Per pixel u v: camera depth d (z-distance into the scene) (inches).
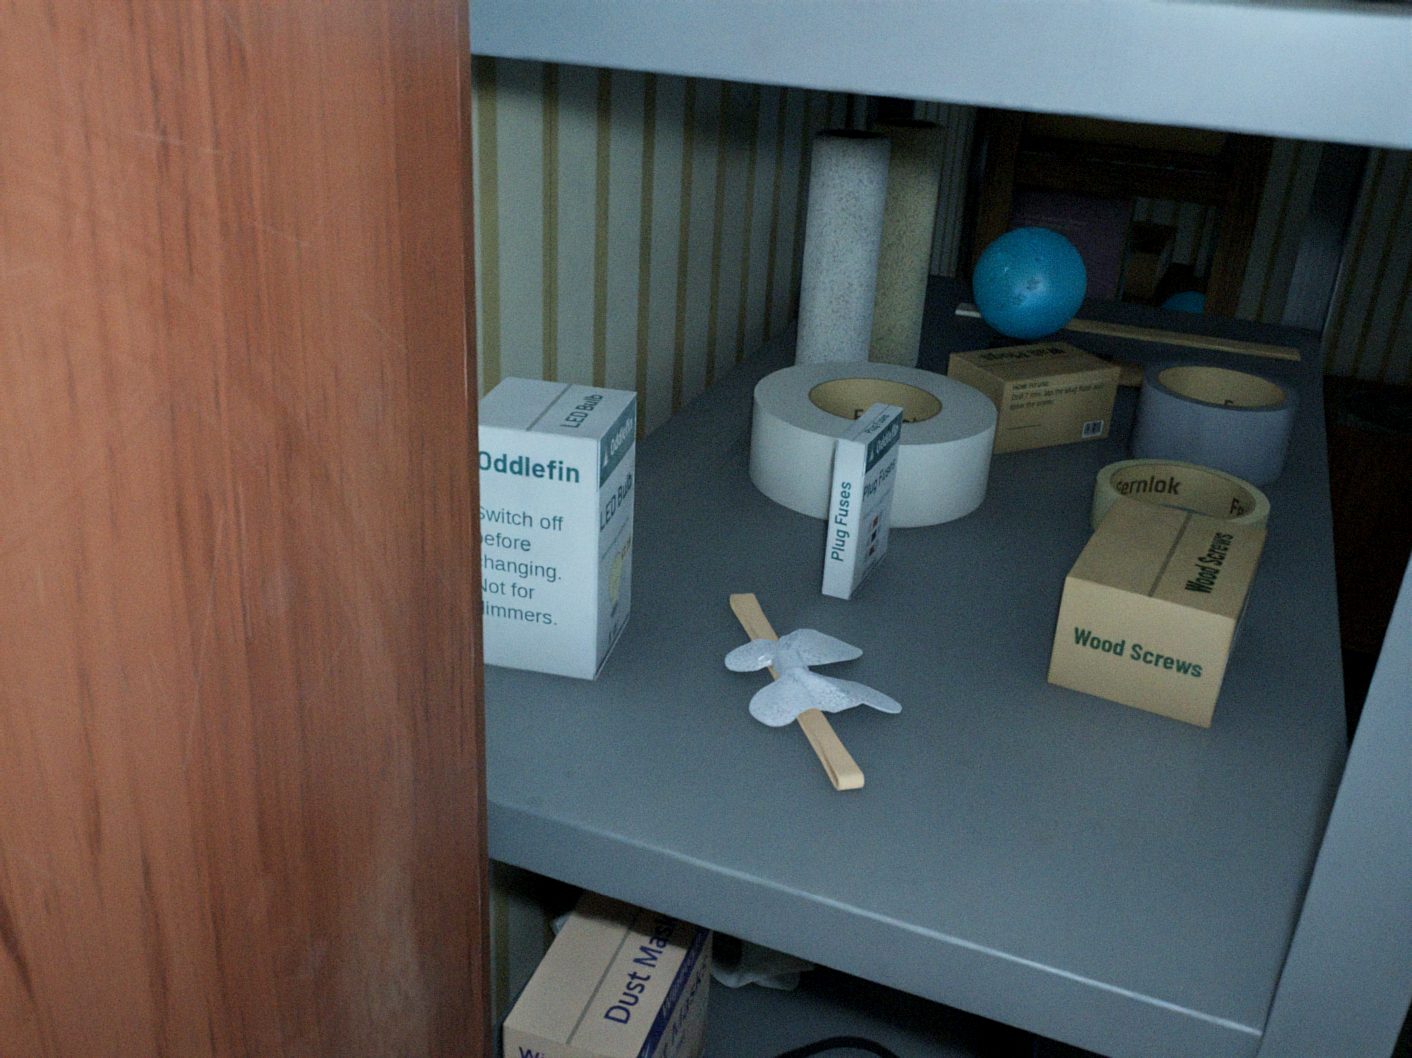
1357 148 43.58
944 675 23.98
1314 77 12.47
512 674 23.27
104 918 10.74
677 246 35.73
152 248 9.77
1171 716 23.02
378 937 15.05
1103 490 29.58
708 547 28.21
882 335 38.89
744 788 20.63
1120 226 72.06
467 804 16.48
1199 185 68.43
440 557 14.62
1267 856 19.77
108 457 9.78
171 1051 11.92
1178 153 69.71
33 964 10.11
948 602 26.52
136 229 9.59
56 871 10.14
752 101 38.84
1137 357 42.06
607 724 22.02
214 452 10.84
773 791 20.60
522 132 26.86
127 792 10.70
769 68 14.35
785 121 41.96
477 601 15.62
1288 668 24.83
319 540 12.45
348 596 13.09
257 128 10.55
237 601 11.50
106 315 9.49
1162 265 93.50
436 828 15.84
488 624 23.14
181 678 11.03
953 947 17.88
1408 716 14.29
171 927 11.56
